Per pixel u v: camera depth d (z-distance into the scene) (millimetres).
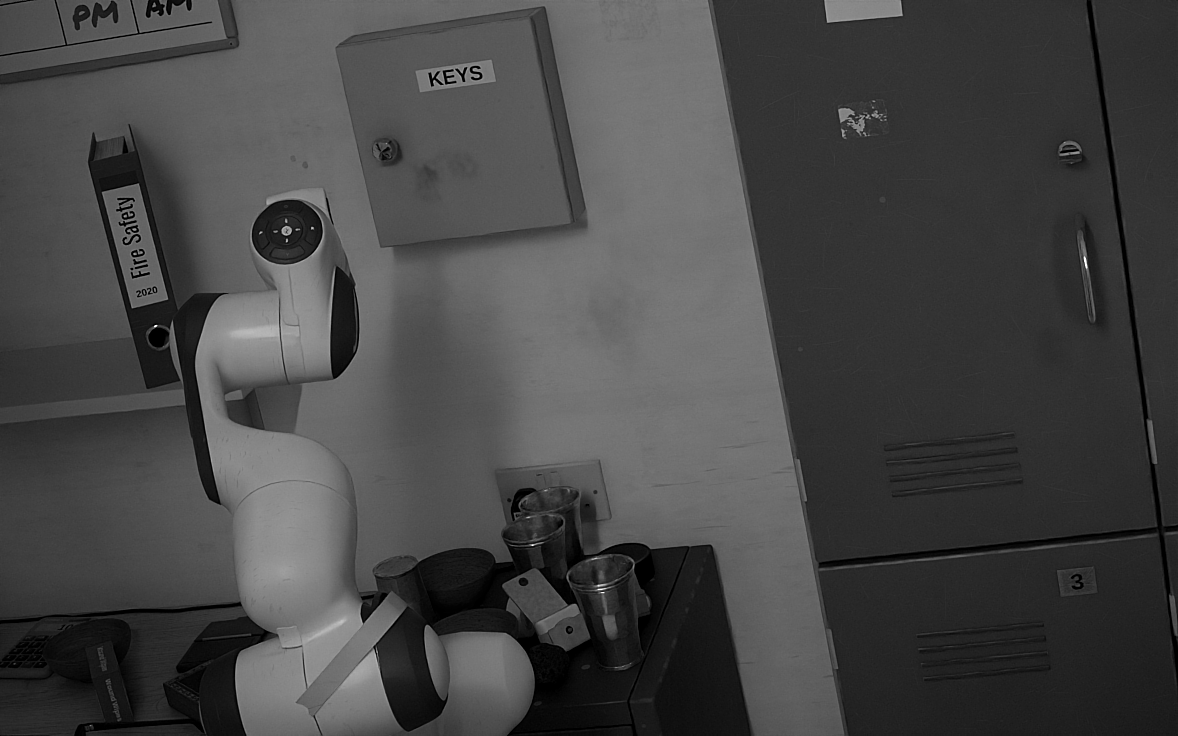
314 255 1915
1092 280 2026
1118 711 2140
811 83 2015
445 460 2676
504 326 2617
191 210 2638
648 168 2537
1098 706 2142
